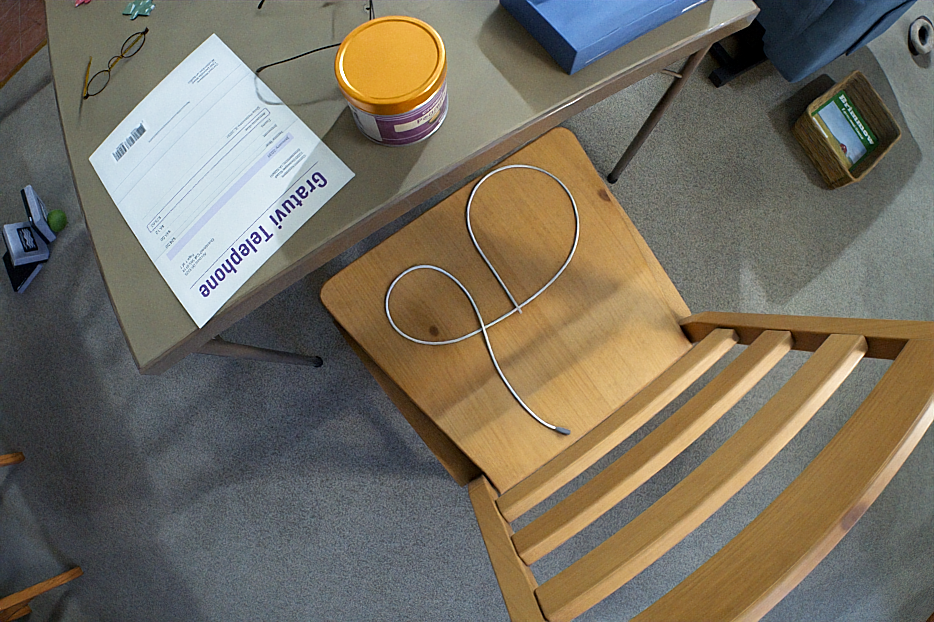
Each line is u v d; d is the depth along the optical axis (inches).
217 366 47.05
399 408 30.68
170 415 46.27
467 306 30.02
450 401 29.19
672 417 20.51
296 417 46.32
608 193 31.09
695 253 48.56
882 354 14.29
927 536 42.60
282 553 44.20
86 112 21.37
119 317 19.71
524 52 21.42
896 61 53.18
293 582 43.71
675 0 19.94
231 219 20.29
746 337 23.37
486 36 21.57
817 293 47.86
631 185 49.62
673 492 15.68
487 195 31.04
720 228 48.96
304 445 45.91
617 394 29.18
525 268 30.35
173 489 45.03
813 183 49.82
